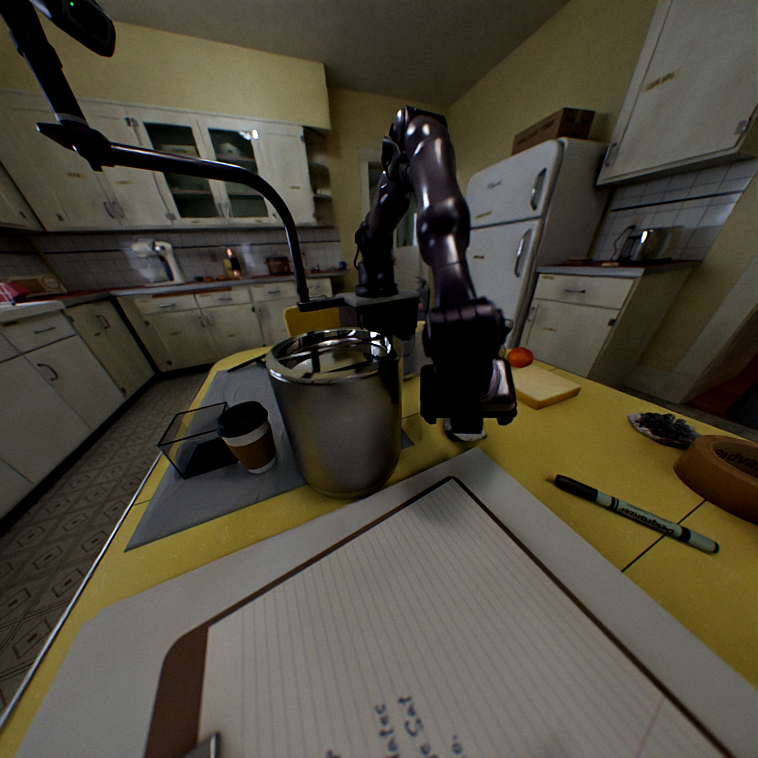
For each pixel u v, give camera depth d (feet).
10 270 5.787
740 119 3.256
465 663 0.527
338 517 0.853
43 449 3.847
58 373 4.380
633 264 4.382
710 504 0.879
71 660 0.576
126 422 5.646
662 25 3.656
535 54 6.014
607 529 0.824
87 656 0.580
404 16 5.311
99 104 5.377
